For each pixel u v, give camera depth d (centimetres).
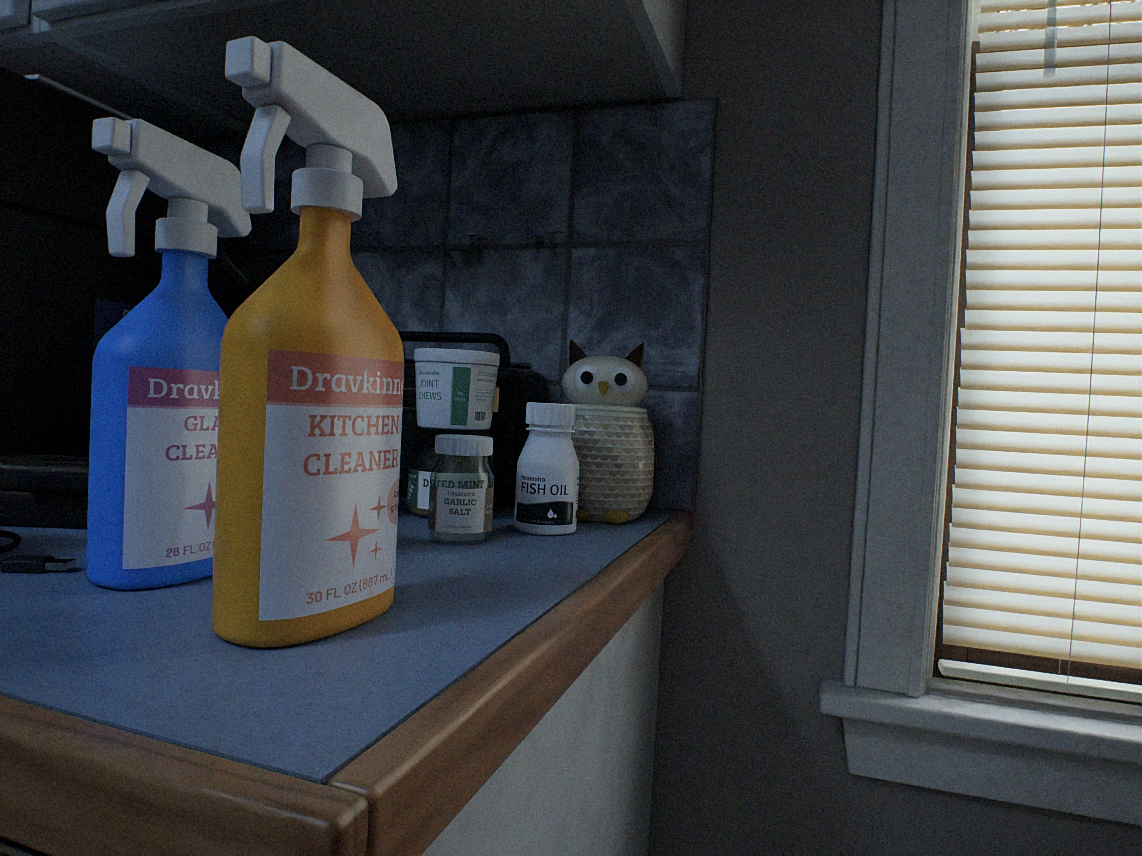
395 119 92.4
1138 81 69.0
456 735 26.3
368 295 36.8
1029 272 72.8
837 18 76.3
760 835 79.7
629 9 63.5
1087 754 65.9
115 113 69.3
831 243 76.8
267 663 30.7
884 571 73.9
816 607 77.7
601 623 45.1
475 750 28.0
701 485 81.4
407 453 79.5
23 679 27.5
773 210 78.7
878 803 75.8
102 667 29.1
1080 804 68.6
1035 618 72.7
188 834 21.1
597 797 59.0
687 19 81.3
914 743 73.2
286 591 32.2
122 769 21.9
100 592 39.3
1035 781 69.8
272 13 67.0
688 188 80.6
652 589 60.3
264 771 22.0
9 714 24.5
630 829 72.7
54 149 63.6
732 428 80.3
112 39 73.3
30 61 79.1
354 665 31.1
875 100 75.3
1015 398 73.1
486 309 88.4
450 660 32.3
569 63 74.5
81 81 84.2
